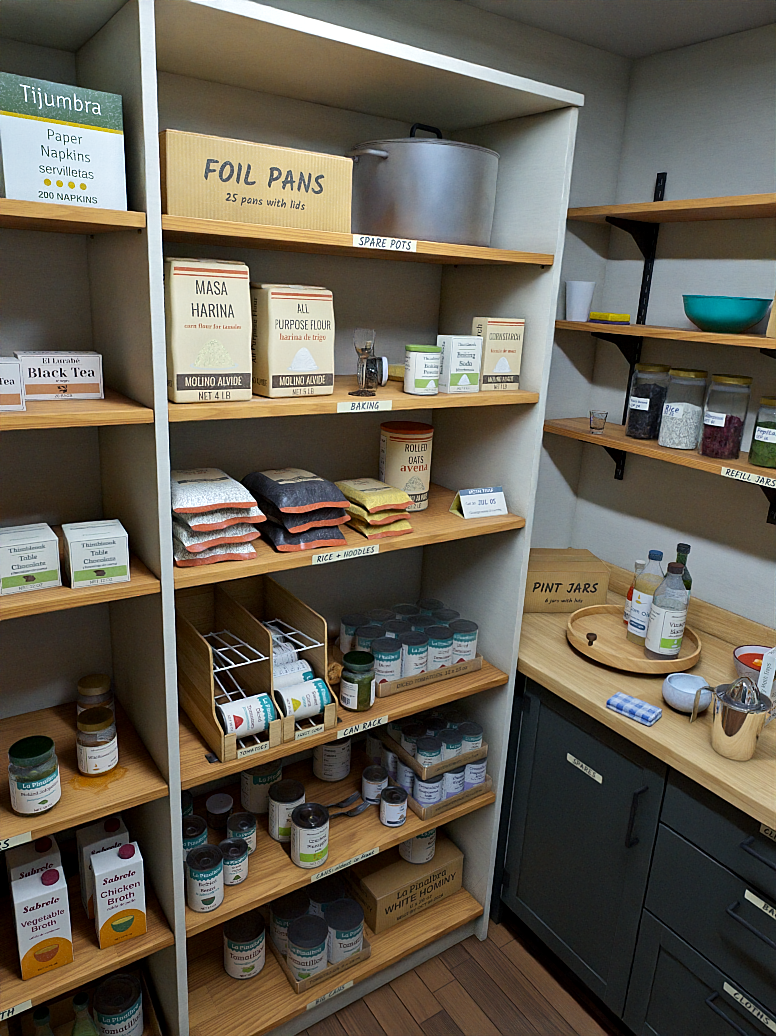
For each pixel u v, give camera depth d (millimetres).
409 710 1731
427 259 1679
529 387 1720
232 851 1654
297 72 1398
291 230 1262
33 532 1249
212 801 1827
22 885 1391
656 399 2004
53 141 1053
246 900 1615
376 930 1999
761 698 1542
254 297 1375
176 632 1639
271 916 1919
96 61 1246
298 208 1296
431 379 1538
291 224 1298
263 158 1242
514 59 1889
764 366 1902
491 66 1857
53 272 1431
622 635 1996
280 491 1466
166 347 1263
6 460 1472
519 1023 1909
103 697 1556
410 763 1915
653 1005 1713
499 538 1869
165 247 1535
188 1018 1596
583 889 1858
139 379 1259
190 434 1671
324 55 1286
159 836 1527
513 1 1740
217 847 1610
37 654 1608
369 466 1970
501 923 2210
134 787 1406
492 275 1778
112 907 1463
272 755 1538
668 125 2043
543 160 1605
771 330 1641
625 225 2040
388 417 1963
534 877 2009
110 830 1535
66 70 1357
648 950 1700
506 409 1793
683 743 1574
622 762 1704
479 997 1974
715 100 1925
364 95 1537
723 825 1497
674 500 2169
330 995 1839
